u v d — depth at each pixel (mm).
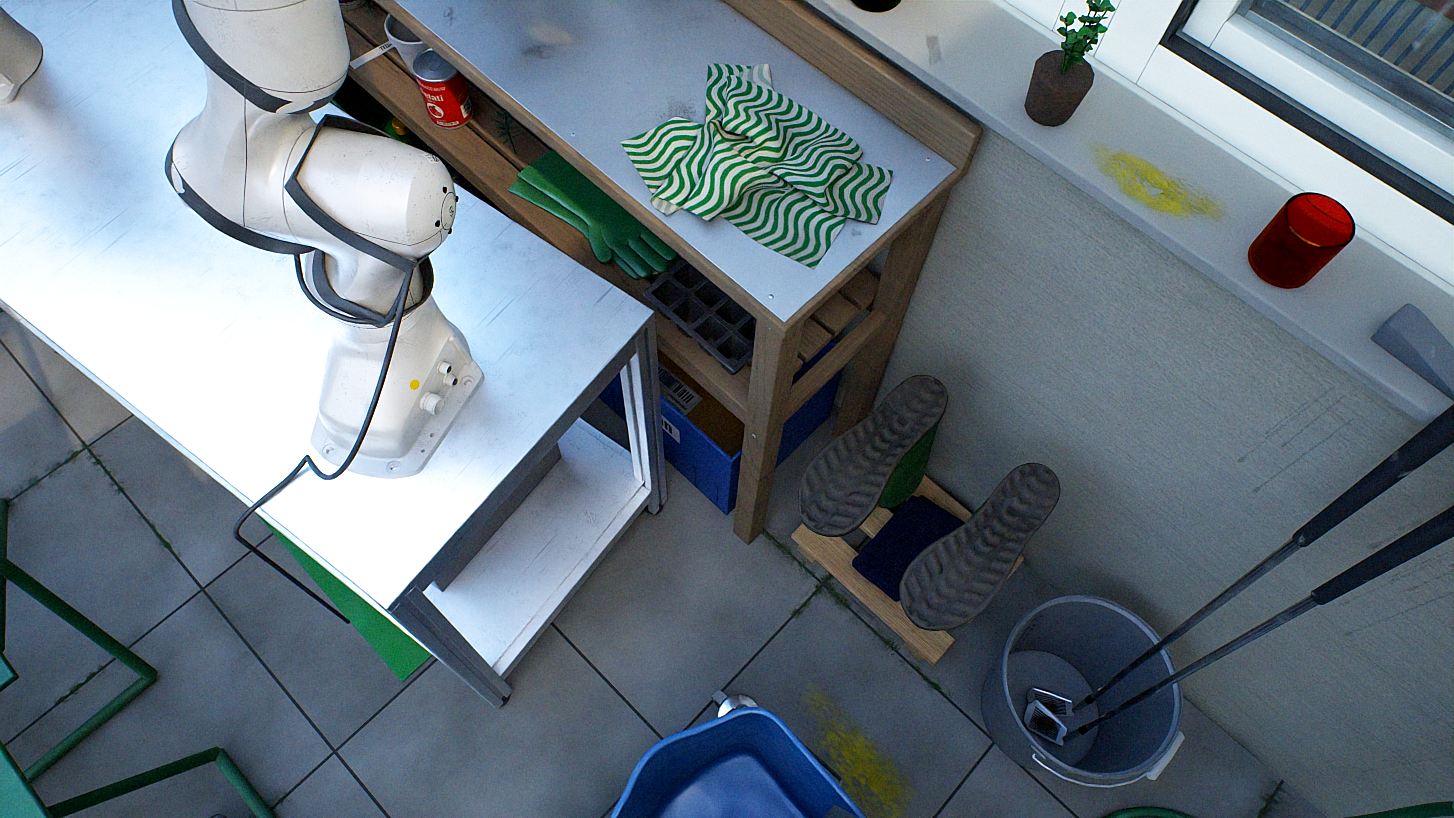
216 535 1781
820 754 1646
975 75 1118
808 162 1140
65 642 1684
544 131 1189
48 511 1790
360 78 1663
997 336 1409
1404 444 958
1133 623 1526
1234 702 1602
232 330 1190
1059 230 1177
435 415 1137
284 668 1678
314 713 1646
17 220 1252
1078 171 1058
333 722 1641
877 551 1734
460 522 1089
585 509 1670
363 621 1715
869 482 1372
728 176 1101
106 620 1704
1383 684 1298
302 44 736
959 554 1328
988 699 1619
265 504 1090
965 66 1124
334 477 974
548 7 1283
